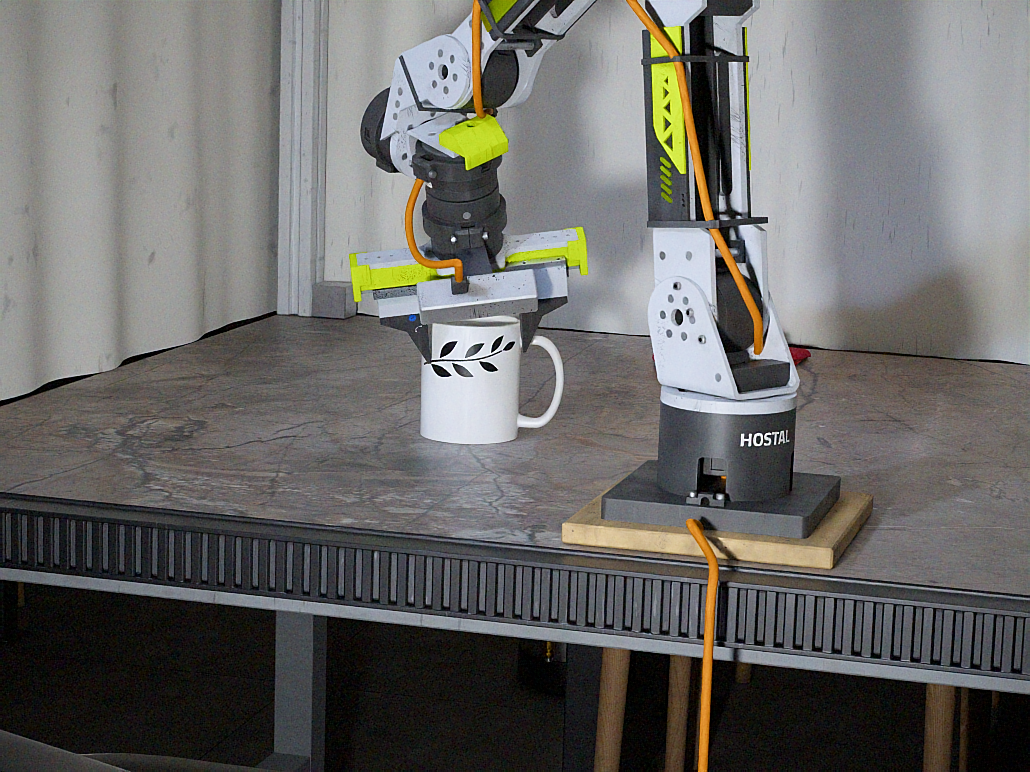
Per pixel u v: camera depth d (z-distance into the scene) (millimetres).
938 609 1500
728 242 1663
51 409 2027
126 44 2240
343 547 1605
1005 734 3548
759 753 3425
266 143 2587
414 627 4026
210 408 2054
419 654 3868
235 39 2493
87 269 2187
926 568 1569
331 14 2599
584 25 2522
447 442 1938
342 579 1613
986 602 1499
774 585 1525
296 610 1667
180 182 2359
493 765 3338
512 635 1624
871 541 1640
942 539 1653
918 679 1547
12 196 2046
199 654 3829
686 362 1631
